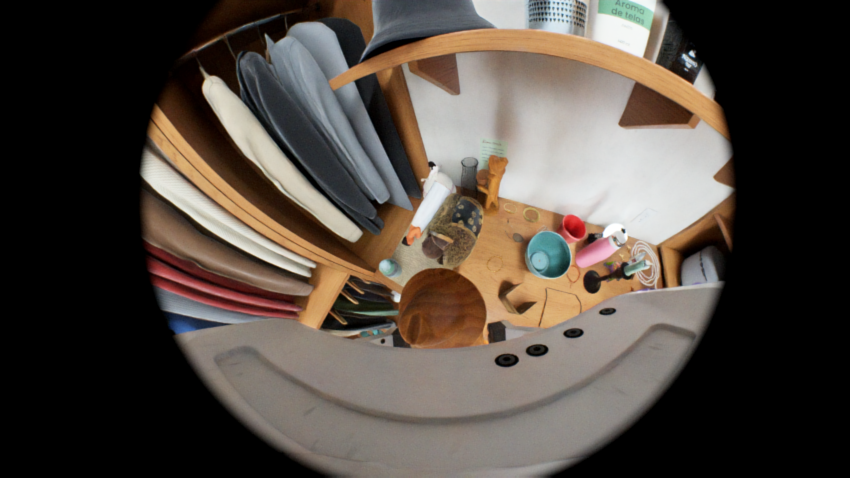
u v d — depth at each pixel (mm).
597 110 225
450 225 457
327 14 226
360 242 808
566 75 215
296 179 268
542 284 414
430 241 453
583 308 311
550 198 531
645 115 110
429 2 99
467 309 88
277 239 214
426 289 99
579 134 300
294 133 232
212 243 101
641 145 186
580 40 57
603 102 201
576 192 438
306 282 344
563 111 285
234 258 144
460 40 111
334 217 401
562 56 79
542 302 377
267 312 200
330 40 202
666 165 146
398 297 1048
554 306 355
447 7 106
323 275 424
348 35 244
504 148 477
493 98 363
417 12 107
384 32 121
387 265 457
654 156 168
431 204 543
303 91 232
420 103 482
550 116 317
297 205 640
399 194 723
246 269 166
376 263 715
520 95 319
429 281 106
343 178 394
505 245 535
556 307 350
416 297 91
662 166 158
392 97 481
